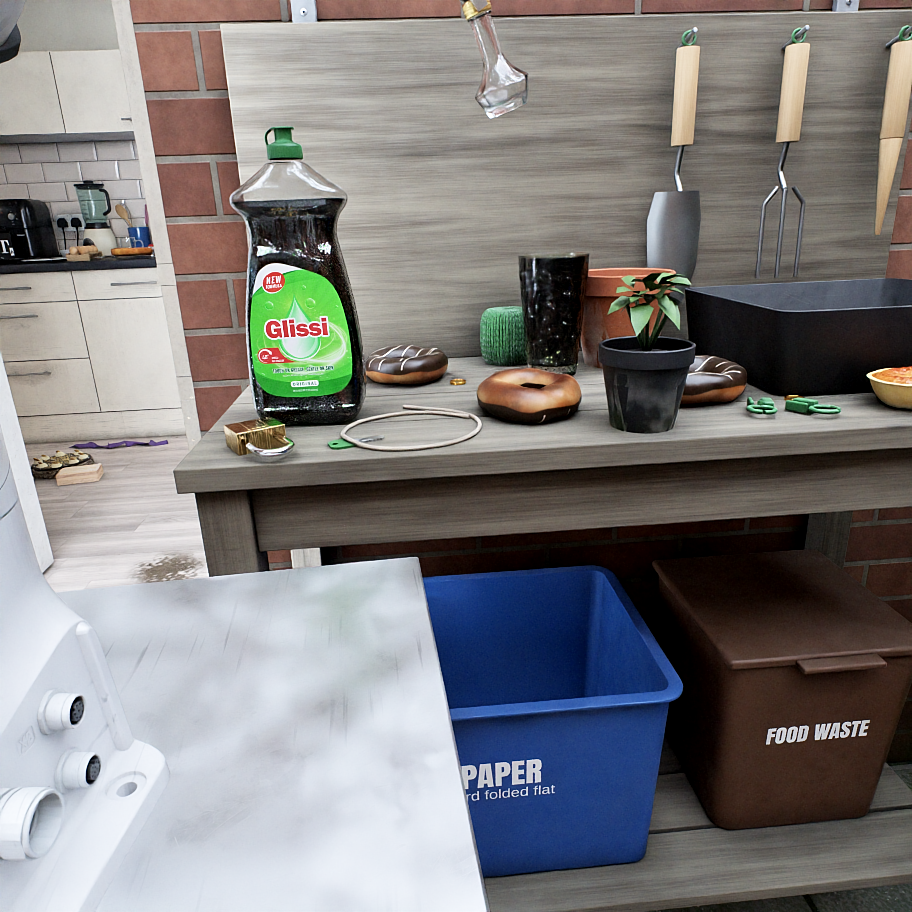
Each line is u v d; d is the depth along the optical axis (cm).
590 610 105.2
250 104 85.1
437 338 96.5
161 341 348.6
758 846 88.1
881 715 84.5
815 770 87.1
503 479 61.0
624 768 80.0
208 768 32.8
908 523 116.1
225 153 89.4
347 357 65.7
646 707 76.9
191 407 99.9
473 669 106.6
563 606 104.7
